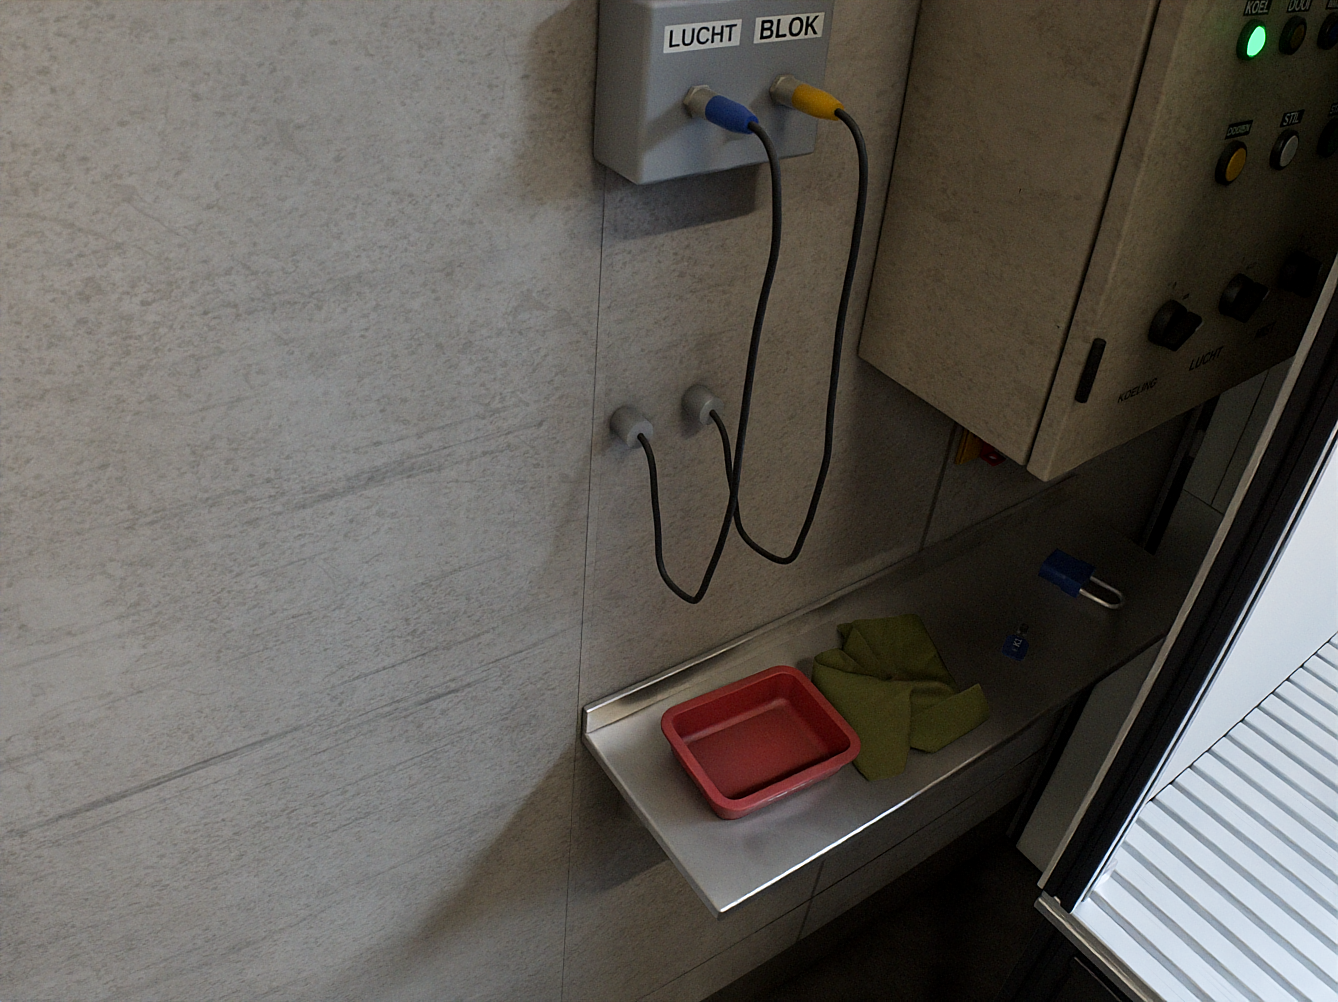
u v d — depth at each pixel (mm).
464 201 568
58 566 542
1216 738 942
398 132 528
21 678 562
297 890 782
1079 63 578
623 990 1200
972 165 667
